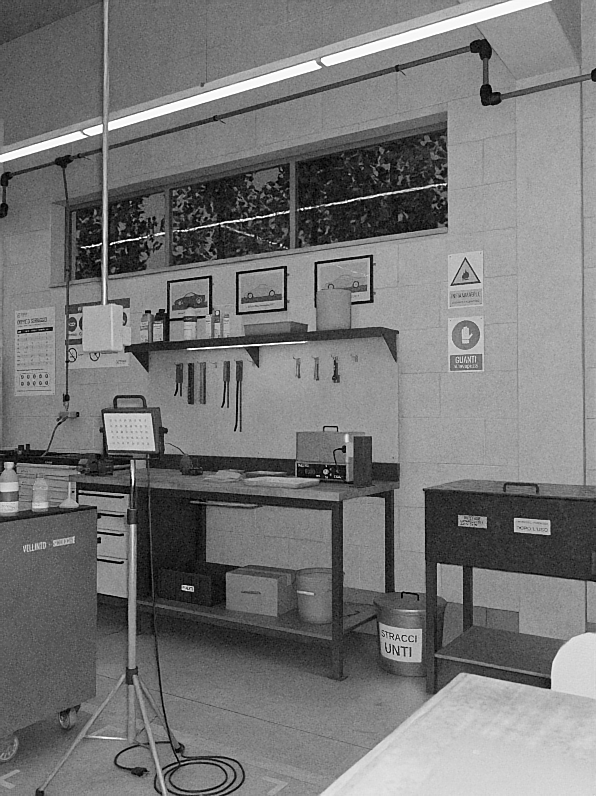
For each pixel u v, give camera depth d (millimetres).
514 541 3129
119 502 4286
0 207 5936
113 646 4007
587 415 3614
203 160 4970
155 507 4424
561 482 3616
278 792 2464
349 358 4231
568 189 3625
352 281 4325
